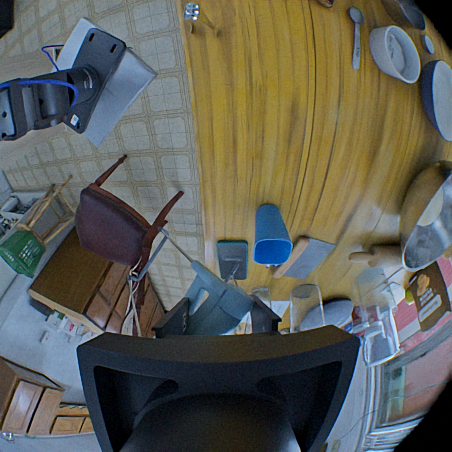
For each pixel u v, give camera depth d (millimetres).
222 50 209
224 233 431
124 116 1091
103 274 1319
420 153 154
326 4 95
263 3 141
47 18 658
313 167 279
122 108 287
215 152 318
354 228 319
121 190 1488
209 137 304
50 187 1619
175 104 979
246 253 438
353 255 328
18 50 816
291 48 175
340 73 167
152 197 1454
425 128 120
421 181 145
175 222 1558
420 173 153
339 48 142
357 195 275
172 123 1057
